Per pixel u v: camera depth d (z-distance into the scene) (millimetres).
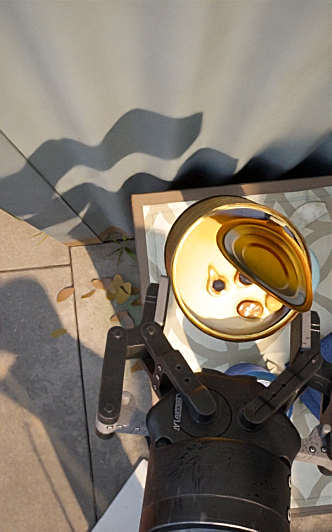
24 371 1660
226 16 403
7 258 1668
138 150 776
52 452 1654
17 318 1664
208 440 396
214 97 592
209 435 425
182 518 373
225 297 492
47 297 1666
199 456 391
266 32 435
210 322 494
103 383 435
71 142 693
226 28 426
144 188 1049
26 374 1660
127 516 1637
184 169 864
